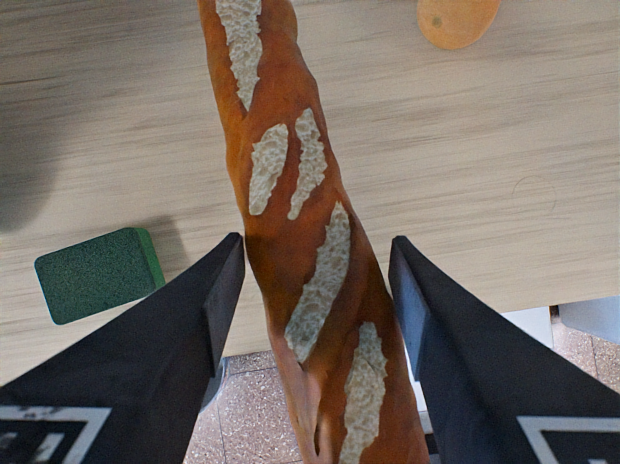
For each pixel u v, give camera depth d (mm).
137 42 373
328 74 374
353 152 374
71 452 52
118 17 373
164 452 67
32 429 55
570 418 58
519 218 375
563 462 52
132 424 57
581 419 58
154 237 371
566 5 377
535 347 74
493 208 375
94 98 372
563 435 56
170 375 69
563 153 376
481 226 375
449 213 375
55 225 370
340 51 375
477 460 61
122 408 59
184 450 77
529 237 375
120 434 55
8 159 370
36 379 64
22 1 372
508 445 55
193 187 372
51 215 370
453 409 71
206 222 372
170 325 79
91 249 339
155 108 372
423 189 374
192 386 81
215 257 110
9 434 54
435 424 82
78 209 371
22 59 371
